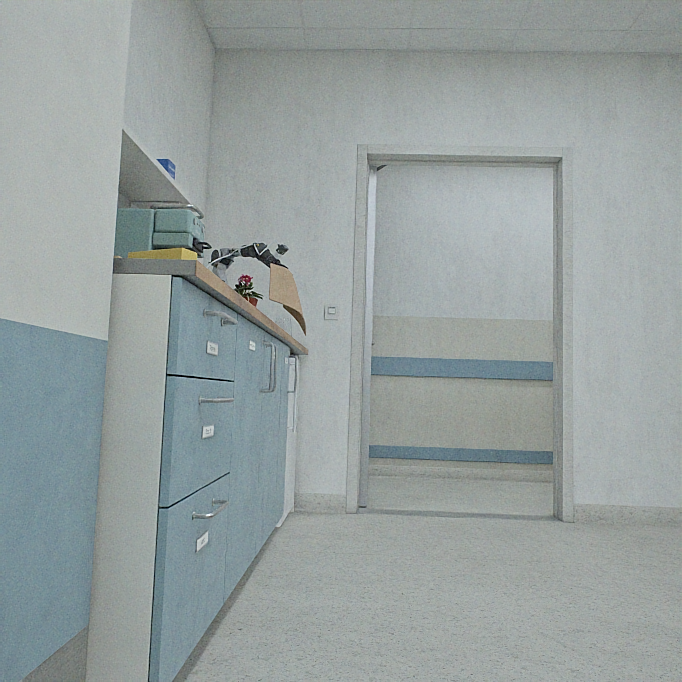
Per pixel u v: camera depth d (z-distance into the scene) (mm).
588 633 1701
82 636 1014
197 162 3304
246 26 3357
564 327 3356
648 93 3469
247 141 3538
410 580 2139
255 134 3540
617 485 3271
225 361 1490
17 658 821
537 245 4882
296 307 2540
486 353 4816
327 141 3518
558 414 3387
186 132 3091
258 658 1473
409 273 4902
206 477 1339
